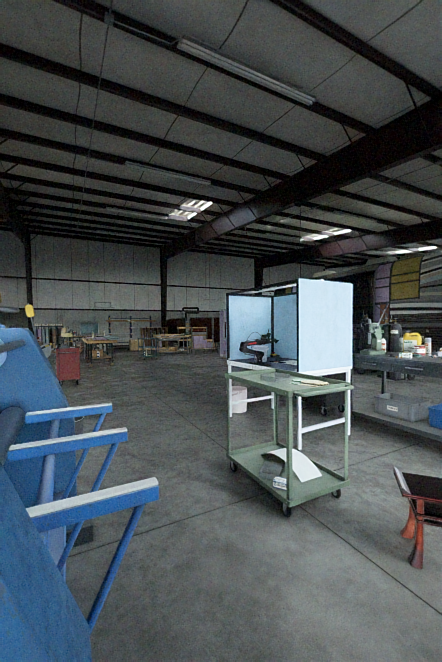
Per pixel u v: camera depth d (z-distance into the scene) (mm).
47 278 17110
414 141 5462
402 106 5531
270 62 4628
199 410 4502
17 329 1566
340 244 16223
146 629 1239
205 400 5113
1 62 4780
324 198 10424
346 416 2091
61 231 16258
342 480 2159
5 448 1101
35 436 1616
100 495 717
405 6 3708
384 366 3305
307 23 3801
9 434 1213
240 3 3738
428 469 2577
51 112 5961
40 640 358
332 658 1122
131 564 1582
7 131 6772
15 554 388
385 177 8613
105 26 4107
